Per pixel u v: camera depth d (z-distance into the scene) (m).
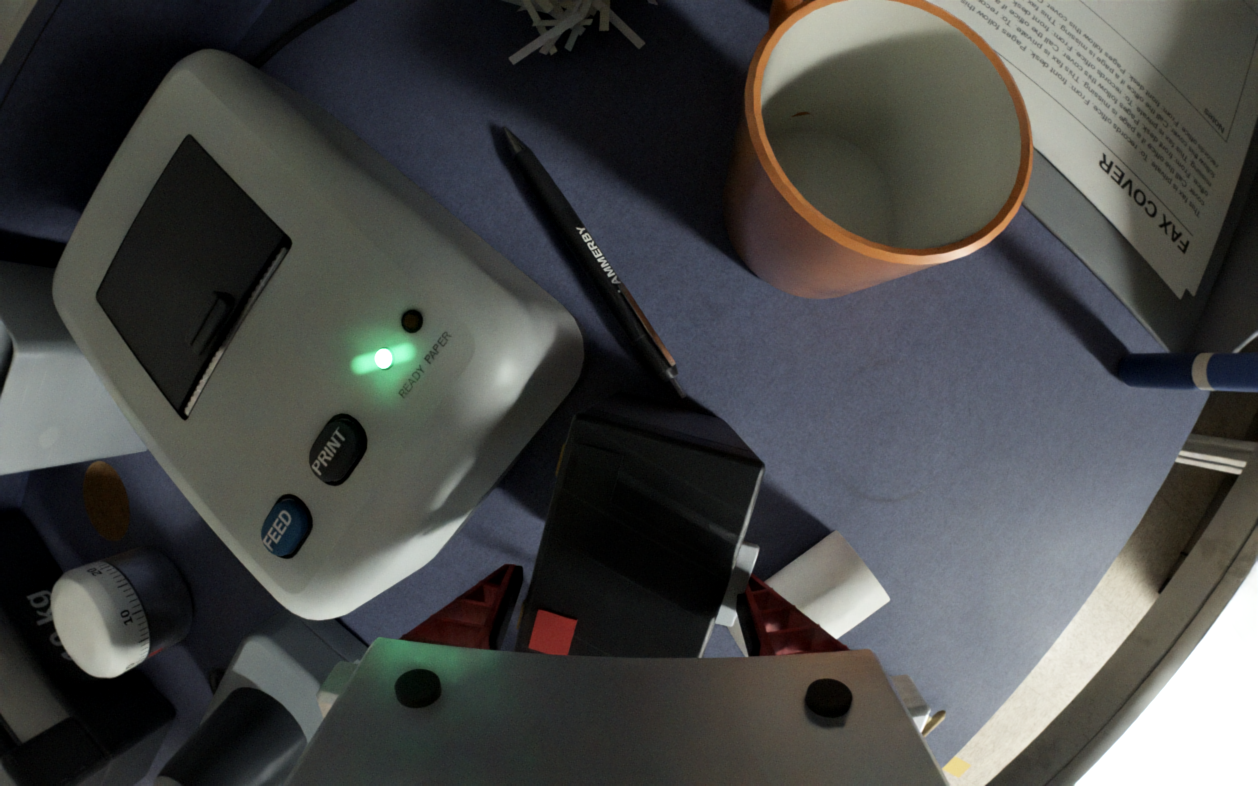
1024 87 0.204
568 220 0.214
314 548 0.129
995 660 0.214
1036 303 0.212
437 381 0.126
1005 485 0.213
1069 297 0.210
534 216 0.226
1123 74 0.200
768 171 0.125
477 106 0.227
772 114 0.185
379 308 0.127
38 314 0.159
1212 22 0.193
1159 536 1.042
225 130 0.130
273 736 0.176
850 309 0.217
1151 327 0.204
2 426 0.144
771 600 0.130
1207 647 0.224
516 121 0.226
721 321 0.221
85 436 0.191
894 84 0.160
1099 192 0.202
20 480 0.248
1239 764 0.220
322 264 0.128
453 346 0.126
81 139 0.189
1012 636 0.213
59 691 0.192
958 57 0.130
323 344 0.128
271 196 0.129
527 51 0.217
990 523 0.214
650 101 0.222
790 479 0.220
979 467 0.214
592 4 0.205
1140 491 0.208
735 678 0.066
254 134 0.130
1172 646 0.243
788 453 0.220
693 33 0.220
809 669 0.067
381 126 0.230
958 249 0.121
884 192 0.210
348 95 0.231
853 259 0.132
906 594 0.217
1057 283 0.211
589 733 0.056
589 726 0.058
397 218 0.131
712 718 0.059
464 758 0.051
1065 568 0.211
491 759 0.051
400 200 0.137
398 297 0.127
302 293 0.129
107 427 0.203
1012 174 0.124
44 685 0.189
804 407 0.219
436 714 0.057
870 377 0.217
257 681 0.190
